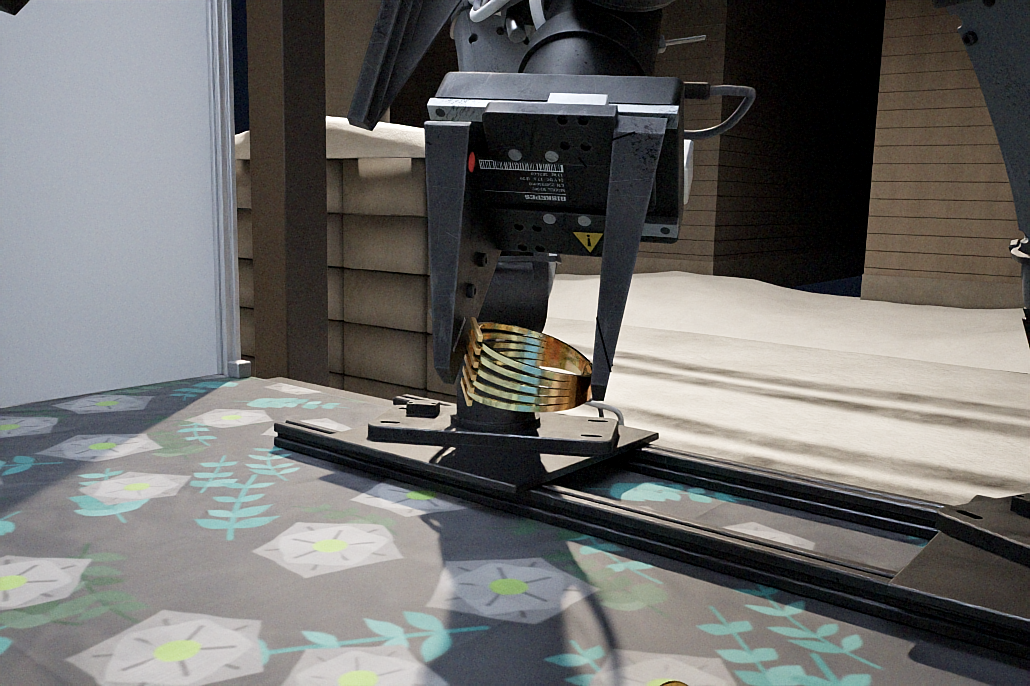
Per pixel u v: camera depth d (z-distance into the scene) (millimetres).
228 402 937
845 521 627
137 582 505
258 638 445
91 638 441
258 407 919
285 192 1503
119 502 633
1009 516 533
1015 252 447
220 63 1013
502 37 690
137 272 987
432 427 707
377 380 3432
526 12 480
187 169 1018
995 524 519
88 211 938
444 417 740
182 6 992
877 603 480
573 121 352
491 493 640
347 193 3377
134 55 956
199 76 1017
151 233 994
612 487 689
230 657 426
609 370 351
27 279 898
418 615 473
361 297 3394
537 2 422
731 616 480
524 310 671
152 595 489
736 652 441
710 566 537
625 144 347
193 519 603
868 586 481
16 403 904
